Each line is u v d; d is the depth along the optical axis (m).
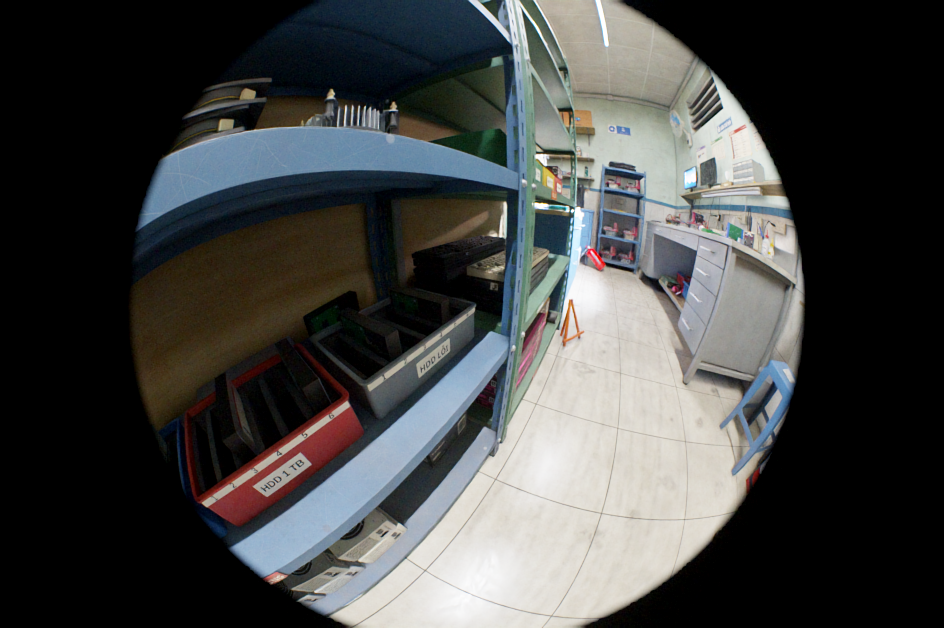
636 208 2.826
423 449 0.262
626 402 0.828
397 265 0.725
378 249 0.642
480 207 1.133
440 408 0.324
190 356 0.204
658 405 0.756
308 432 0.186
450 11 0.127
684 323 0.939
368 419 0.295
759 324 0.427
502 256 0.703
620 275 2.700
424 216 0.805
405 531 0.351
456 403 0.334
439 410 0.321
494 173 0.264
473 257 0.755
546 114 0.584
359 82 0.328
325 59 0.186
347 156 0.106
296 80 0.211
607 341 1.304
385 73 0.316
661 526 0.251
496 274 0.558
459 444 0.628
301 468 0.173
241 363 0.307
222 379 0.173
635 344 1.241
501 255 0.727
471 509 0.500
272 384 0.269
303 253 0.457
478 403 0.785
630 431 0.680
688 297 0.985
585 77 1.856
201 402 0.144
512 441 0.741
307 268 0.476
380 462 0.231
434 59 0.287
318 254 0.495
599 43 0.933
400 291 0.459
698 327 0.793
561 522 0.418
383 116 0.167
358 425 0.256
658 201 2.532
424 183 0.422
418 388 0.363
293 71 0.173
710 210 1.267
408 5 0.099
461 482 0.505
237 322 0.326
